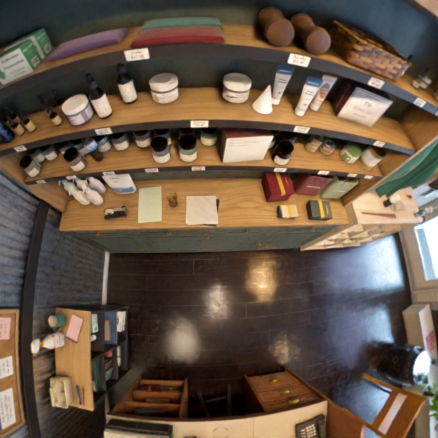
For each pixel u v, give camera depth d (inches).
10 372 22.99
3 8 8.75
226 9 14.44
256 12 14.51
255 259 77.91
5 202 28.64
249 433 33.15
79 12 12.63
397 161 27.88
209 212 45.82
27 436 20.56
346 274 75.38
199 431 33.55
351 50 12.64
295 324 69.02
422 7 5.50
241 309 71.39
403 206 44.85
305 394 41.85
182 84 24.33
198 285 74.41
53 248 43.74
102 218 45.30
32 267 34.86
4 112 22.16
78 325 39.91
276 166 31.94
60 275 46.45
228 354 65.63
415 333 58.46
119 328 62.60
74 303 50.88
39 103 22.97
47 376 32.98
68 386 33.66
